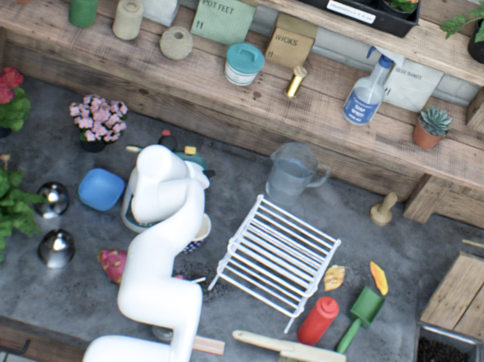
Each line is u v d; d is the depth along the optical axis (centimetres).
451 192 251.4
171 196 173.1
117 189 223.3
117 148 233.1
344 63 226.7
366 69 226.9
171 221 165.2
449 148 217.5
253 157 247.7
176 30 201.6
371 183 252.6
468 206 254.8
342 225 243.5
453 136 220.9
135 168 211.7
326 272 230.7
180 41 199.3
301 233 236.7
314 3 182.3
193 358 202.9
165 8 205.9
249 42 216.4
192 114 240.9
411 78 213.1
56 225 212.2
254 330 213.1
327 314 205.3
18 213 198.4
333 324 222.1
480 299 224.9
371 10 181.0
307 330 211.1
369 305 228.4
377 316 228.3
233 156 245.4
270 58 213.3
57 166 222.9
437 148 216.0
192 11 216.2
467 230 258.9
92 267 208.5
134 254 158.4
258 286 221.4
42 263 204.7
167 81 200.3
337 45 222.2
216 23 208.0
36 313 196.5
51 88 238.0
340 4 181.3
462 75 188.4
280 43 209.5
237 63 201.7
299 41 208.7
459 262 218.3
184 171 185.0
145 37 205.0
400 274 239.7
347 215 246.4
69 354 207.1
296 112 206.8
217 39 211.7
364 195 253.4
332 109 211.8
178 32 201.8
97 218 217.5
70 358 208.5
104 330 199.6
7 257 202.6
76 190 220.4
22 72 237.1
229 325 211.6
